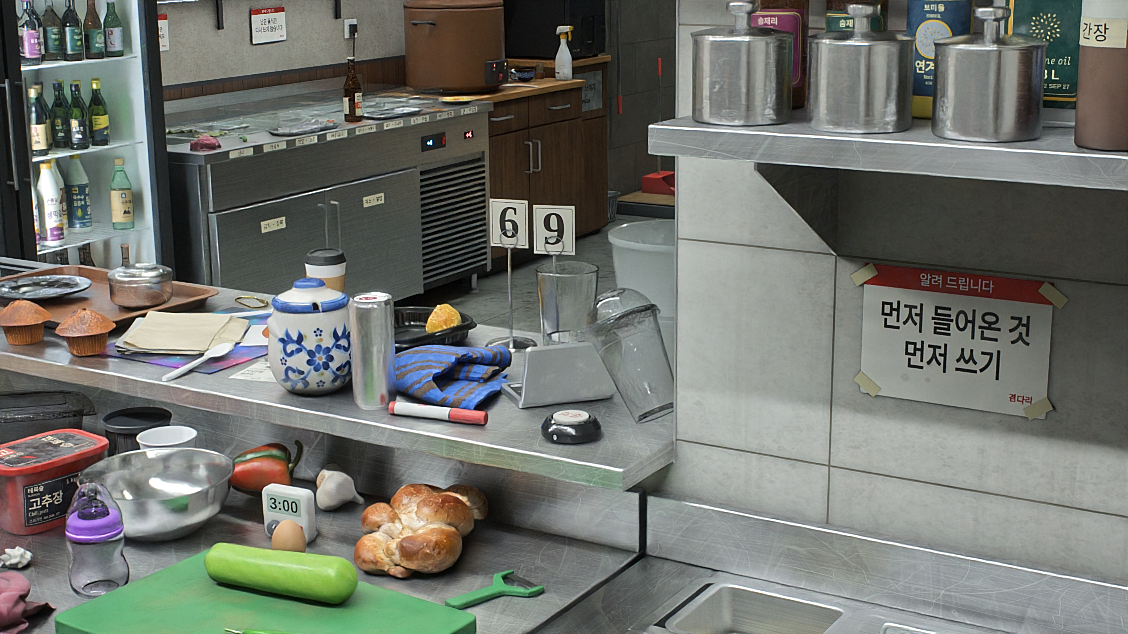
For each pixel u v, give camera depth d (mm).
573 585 1901
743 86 1551
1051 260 1669
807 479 1874
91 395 2463
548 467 1905
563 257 7894
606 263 7746
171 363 2306
